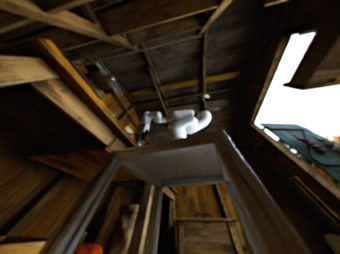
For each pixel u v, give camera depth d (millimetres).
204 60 1272
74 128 518
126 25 460
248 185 186
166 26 664
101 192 296
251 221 152
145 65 1418
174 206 1323
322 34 238
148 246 411
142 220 645
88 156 515
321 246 864
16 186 572
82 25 357
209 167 482
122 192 1325
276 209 147
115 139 540
